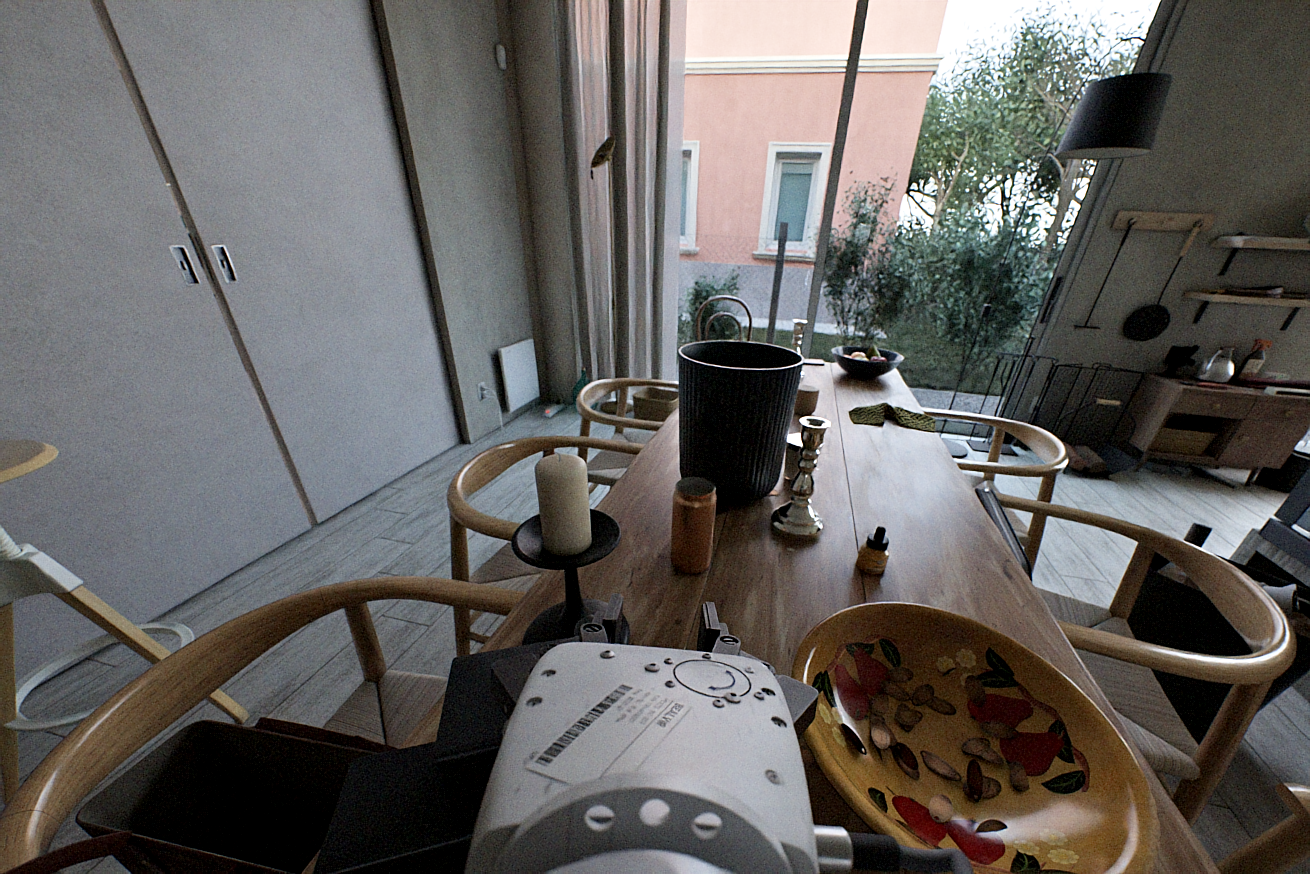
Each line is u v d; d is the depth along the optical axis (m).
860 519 0.999
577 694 0.158
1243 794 1.289
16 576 1.030
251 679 1.467
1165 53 2.486
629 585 0.781
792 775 0.135
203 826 0.629
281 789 0.651
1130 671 1.083
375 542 2.113
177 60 1.495
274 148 1.795
